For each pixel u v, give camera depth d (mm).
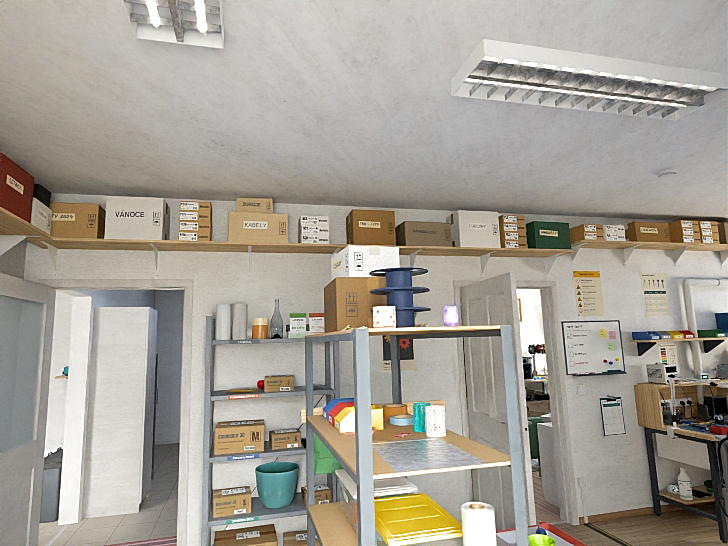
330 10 1555
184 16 1557
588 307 4238
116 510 4413
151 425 4952
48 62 1791
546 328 4215
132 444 4533
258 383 3319
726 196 3862
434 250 3704
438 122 2385
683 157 2966
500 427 3223
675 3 1570
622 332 4287
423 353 3780
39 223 2768
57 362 5309
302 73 1915
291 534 3189
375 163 2913
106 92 2013
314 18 1591
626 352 4263
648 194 3741
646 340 4093
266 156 2754
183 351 3337
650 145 2760
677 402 4254
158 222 3148
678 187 3582
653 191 3665
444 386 3780
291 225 3678
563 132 2547
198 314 3402
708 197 3876
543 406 8753
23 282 2772
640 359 4288
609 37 1740
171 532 3955
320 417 2017
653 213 4346
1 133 2364
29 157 2668
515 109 2272
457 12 1583
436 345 3819
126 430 4539
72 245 3142
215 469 3267
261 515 2937
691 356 4437
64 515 4218
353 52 1785
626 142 2706
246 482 3303
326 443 1575
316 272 3668
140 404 4605
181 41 1587
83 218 3044
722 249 4627
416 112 2273
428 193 3547
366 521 1105
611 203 3969
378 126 2410
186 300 3386
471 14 1594
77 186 3167
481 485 3549
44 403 3047
